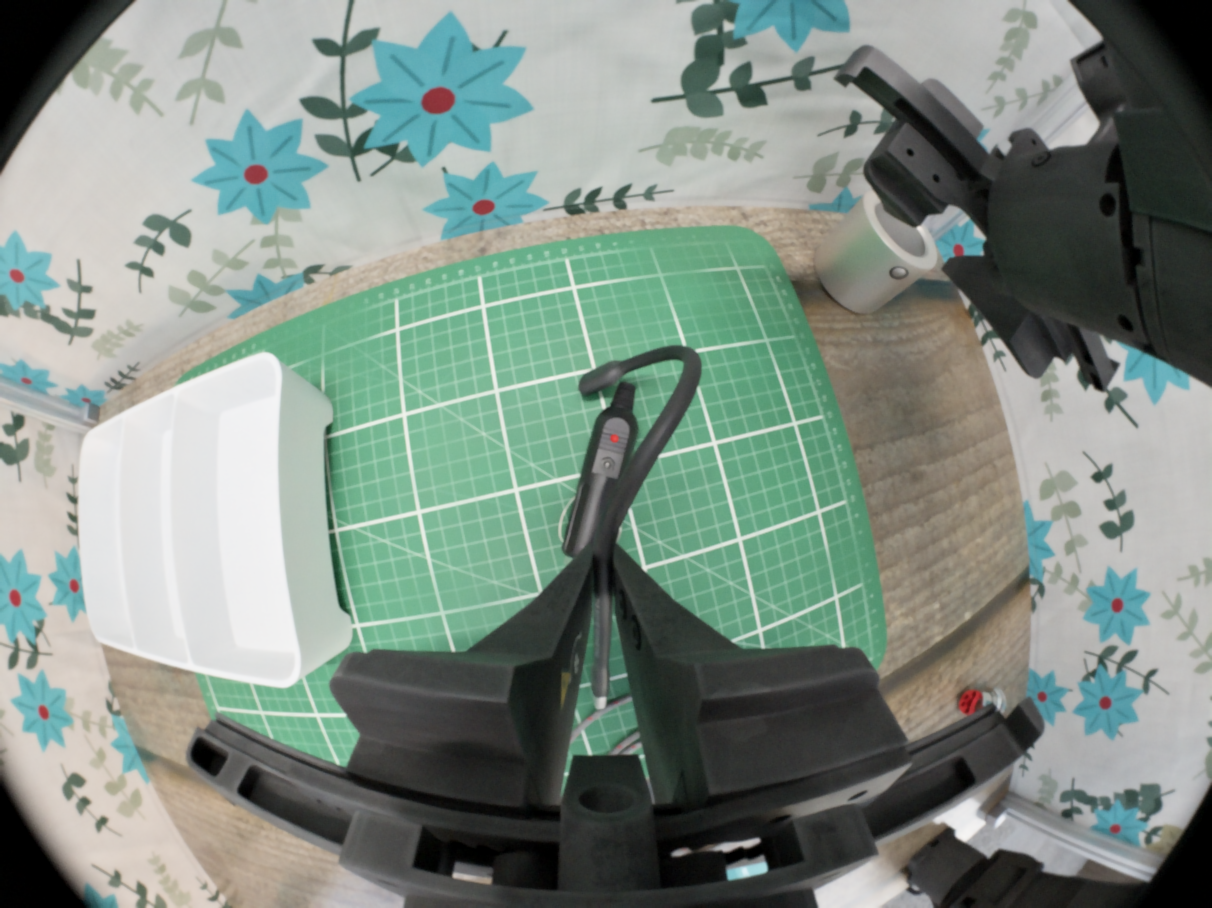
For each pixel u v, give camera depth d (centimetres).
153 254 9.7
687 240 22.0
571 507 18.6
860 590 19.4
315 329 18.7
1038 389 19.6
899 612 19.7
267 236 14.1
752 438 20.2
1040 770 14.6
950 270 14.8
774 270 22.3
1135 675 8.1
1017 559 21.5
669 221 22.4
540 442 19.0
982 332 24.1
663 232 21.9
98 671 10.0
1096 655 12.8
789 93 13.7
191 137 6.2
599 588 11.4
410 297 19.6
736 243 22.3
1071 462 17.1
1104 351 7.4
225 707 13.8
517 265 20.5
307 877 11.6
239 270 15.0
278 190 11.9
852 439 21.1
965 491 21.7
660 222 22.3
